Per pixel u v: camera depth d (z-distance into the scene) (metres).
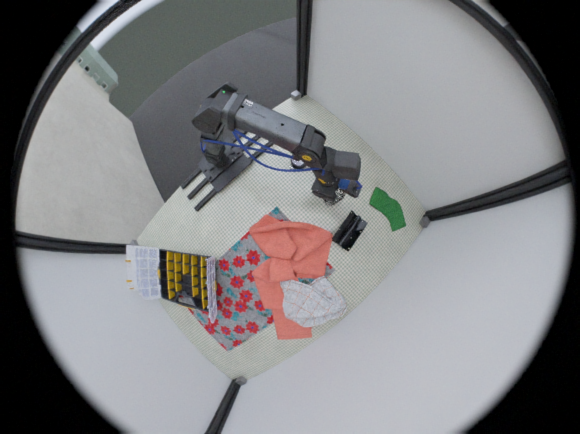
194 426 0.169
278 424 0.211
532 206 0.126
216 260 0.662
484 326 0.125
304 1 0.280
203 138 0.414
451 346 0.162
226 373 0.551
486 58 0.096
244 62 1.969
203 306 0.576
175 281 0.596
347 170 0.393
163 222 0.692
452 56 0.175
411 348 0.247
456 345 0.154
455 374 0.100
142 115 1.865
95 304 0.264
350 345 0.426
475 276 0.237
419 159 0.540
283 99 1.790
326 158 0.389
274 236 0.655
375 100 0.516
